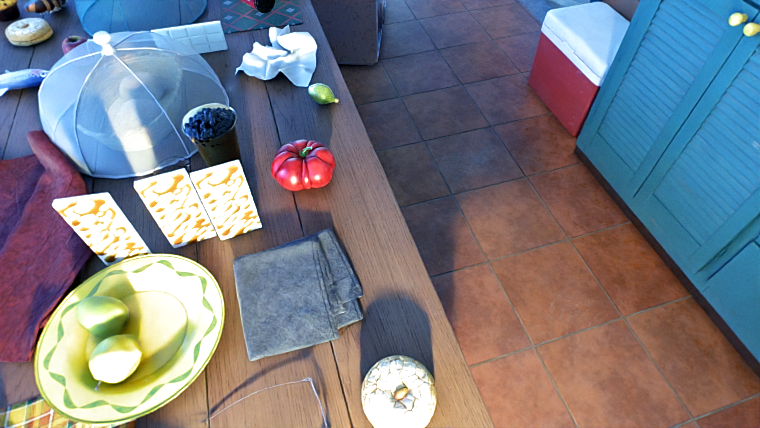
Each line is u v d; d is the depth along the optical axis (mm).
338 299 702
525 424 1293
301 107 1002
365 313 696
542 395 1343
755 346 1345
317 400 617
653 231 1624
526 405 1325
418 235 1704
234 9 1262
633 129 1586
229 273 741
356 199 837
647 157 1542
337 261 745
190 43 1108
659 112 1460
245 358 653
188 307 692
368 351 658
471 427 595
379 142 2019
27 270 733
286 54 1100
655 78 1445
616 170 1700
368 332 676
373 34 2208
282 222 805
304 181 806
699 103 1309
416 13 2712
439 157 1960
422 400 582
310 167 804
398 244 774
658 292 1552
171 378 615
